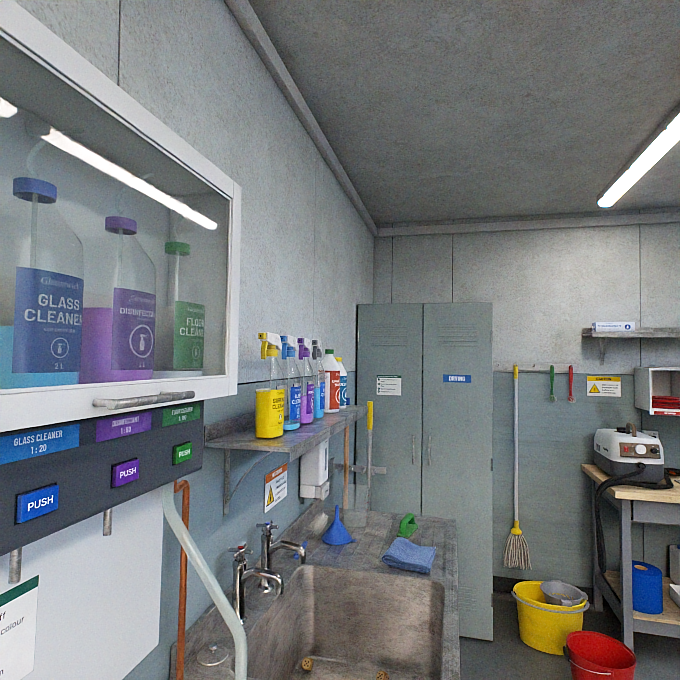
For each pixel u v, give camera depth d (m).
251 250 1.375
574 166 2.435
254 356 1.400
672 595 2.644
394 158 2.362
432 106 1.877
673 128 1.905
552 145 2.202
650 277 3.059
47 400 0.491
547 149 2.244
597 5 1.346
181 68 1.021
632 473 2.530
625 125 2.014
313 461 1.791
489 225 3.276
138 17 0.884
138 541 0.869
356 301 2.877
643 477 2.593
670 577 2.884
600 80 1.697
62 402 0.510
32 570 0.653
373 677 1.408
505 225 3.251
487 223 3.280
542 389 3.180
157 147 0.675
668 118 1.921
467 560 2.656
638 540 3.014
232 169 1.255
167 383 0.695
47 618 0.678
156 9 0.937
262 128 1.451
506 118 1.963
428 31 1.454
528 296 3.226
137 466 0.720
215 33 1.166
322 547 1.677
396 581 1.457
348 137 2.147
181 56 1.021
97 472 0.649
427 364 2.752
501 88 1.749
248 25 1.292
